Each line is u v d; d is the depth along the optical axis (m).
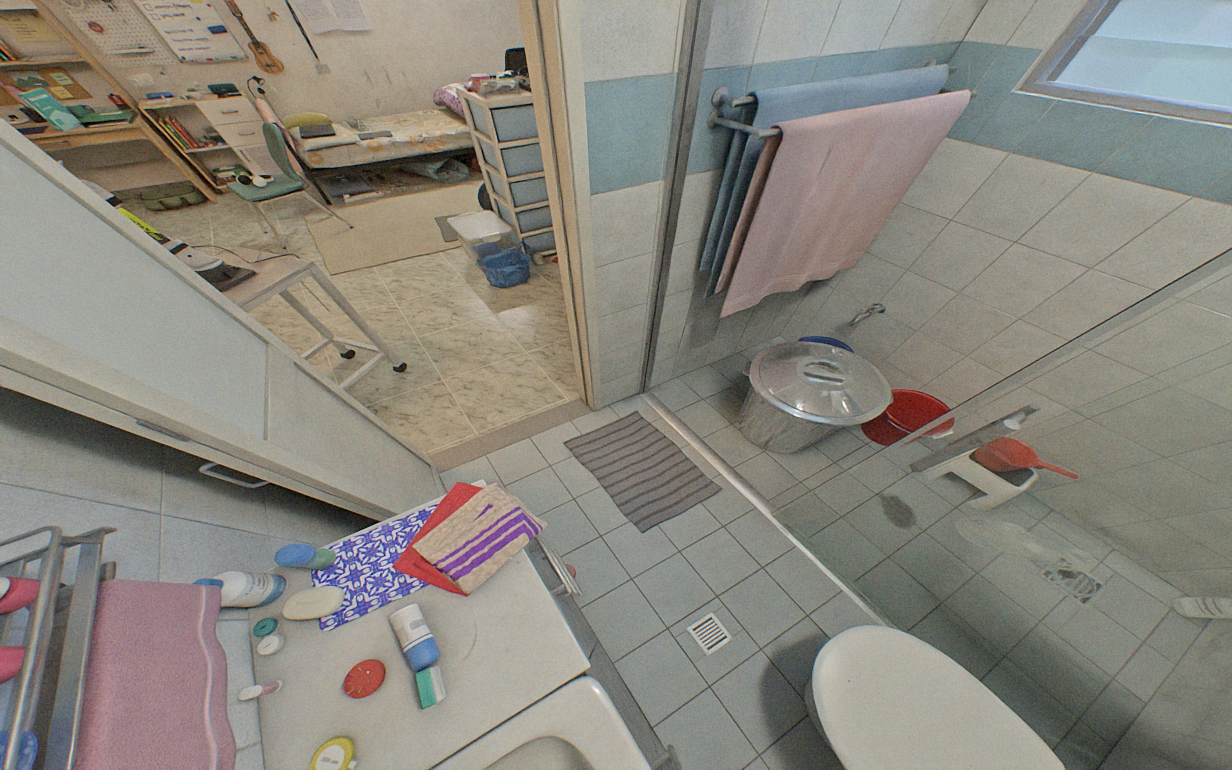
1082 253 1.124
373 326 2.339
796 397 1.367
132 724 0.384
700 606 1.337
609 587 1.376
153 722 0.400
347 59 3.512
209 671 0.476
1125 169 0.985
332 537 1.044
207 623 0.521
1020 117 1.080
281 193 2.720
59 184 0.532
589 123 0.790
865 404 1.351
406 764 0.538
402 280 2.669
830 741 0.820
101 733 0.360
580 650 0.627
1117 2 0.904
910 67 1.080
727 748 1.097
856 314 1.811
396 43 3.578
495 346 2.221
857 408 1.340
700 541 1.484
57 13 2.684
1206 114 0.876
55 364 0.408
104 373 0.454
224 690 0.482
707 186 1.079
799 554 1.452
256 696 0.557
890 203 1.307
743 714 1.146
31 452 0.513
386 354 1.927
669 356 1.820
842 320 1.889
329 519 1.086
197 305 0.694
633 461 1.712
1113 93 0.971
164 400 0.515
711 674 1.210
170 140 3.197
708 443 1.781
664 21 0.707
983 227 1.272
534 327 2.334
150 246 0.638
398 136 3.399
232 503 0.786
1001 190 1.190
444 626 0.648
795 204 1.061
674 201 1.042
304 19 3.213
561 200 0.953
